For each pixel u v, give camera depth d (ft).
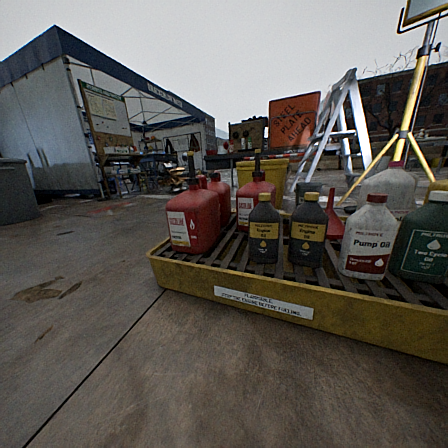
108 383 1.264
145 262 2.869
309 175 6.245
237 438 0.971
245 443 0.952
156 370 1.325
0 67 9.134
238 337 1.531
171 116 21.311
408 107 3.492
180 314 1.812
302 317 1.532
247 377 1.243
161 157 15.251
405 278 1.443
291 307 1.550
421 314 1.161
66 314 1.915
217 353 1.414
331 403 1.082
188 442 0.969
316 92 8.170
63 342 1.597
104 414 1.104
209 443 0.960
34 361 1.450
